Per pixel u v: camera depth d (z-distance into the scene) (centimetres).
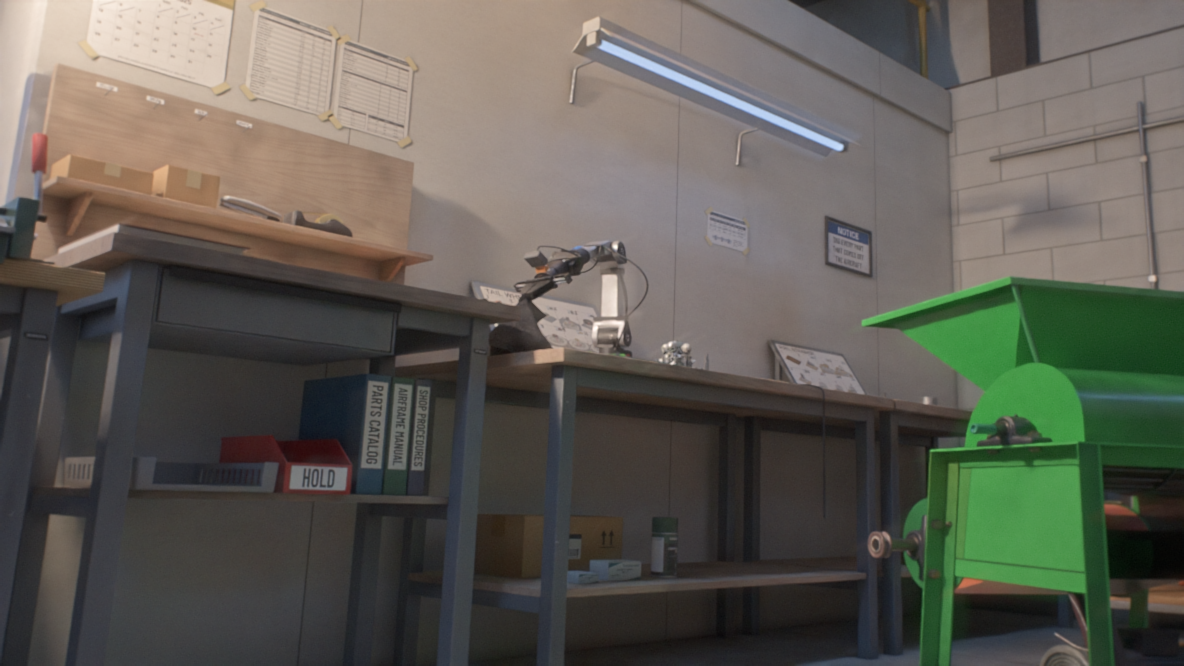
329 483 200.3
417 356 270.2
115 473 171.2
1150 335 195.6
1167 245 415.6
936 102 484.4
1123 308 192.4
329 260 251.1
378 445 213.2
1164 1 448.7
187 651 220.6
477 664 264.5
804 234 399.4
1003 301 192.1
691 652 295.4
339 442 215.9
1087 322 191.7
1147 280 418.5
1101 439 170.7
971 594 445.5
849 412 299.5
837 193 419.3
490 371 242.9
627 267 329.1
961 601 445.2
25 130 211.6
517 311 229.8
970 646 324.6
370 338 208.9
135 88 224.0
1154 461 171.6
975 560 193.2
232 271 186.0
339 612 245.8
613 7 340.4
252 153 240.9
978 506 194.0
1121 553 215.4
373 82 271.6
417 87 281.4
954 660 294.3
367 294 204.4
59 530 206.5
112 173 207.7
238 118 239.6
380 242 261.8
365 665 236.4
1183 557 199.6
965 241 477.1
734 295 364.8
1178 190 416.5
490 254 291.4
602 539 264.5
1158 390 178.0
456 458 221.6
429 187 279.9
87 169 204.5
